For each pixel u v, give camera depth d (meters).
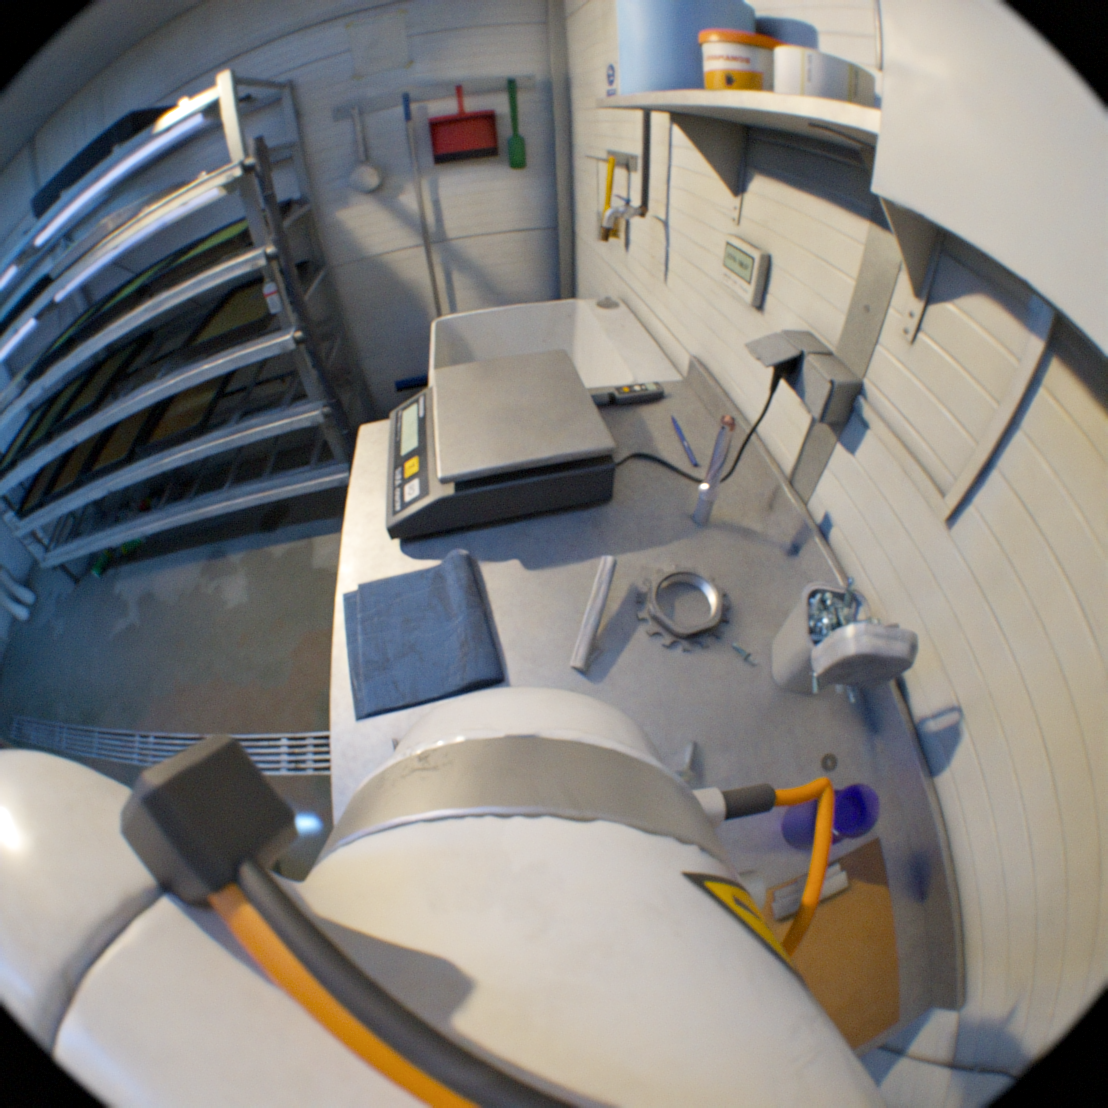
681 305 0.881
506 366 0.758
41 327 1.041
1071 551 0.185
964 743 0.315
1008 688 0.260
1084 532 0.168
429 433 0.713
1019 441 0.232
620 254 1.155
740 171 0.500
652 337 1.095
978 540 0.305
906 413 0.379
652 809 0.056
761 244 0.542
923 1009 0.176
